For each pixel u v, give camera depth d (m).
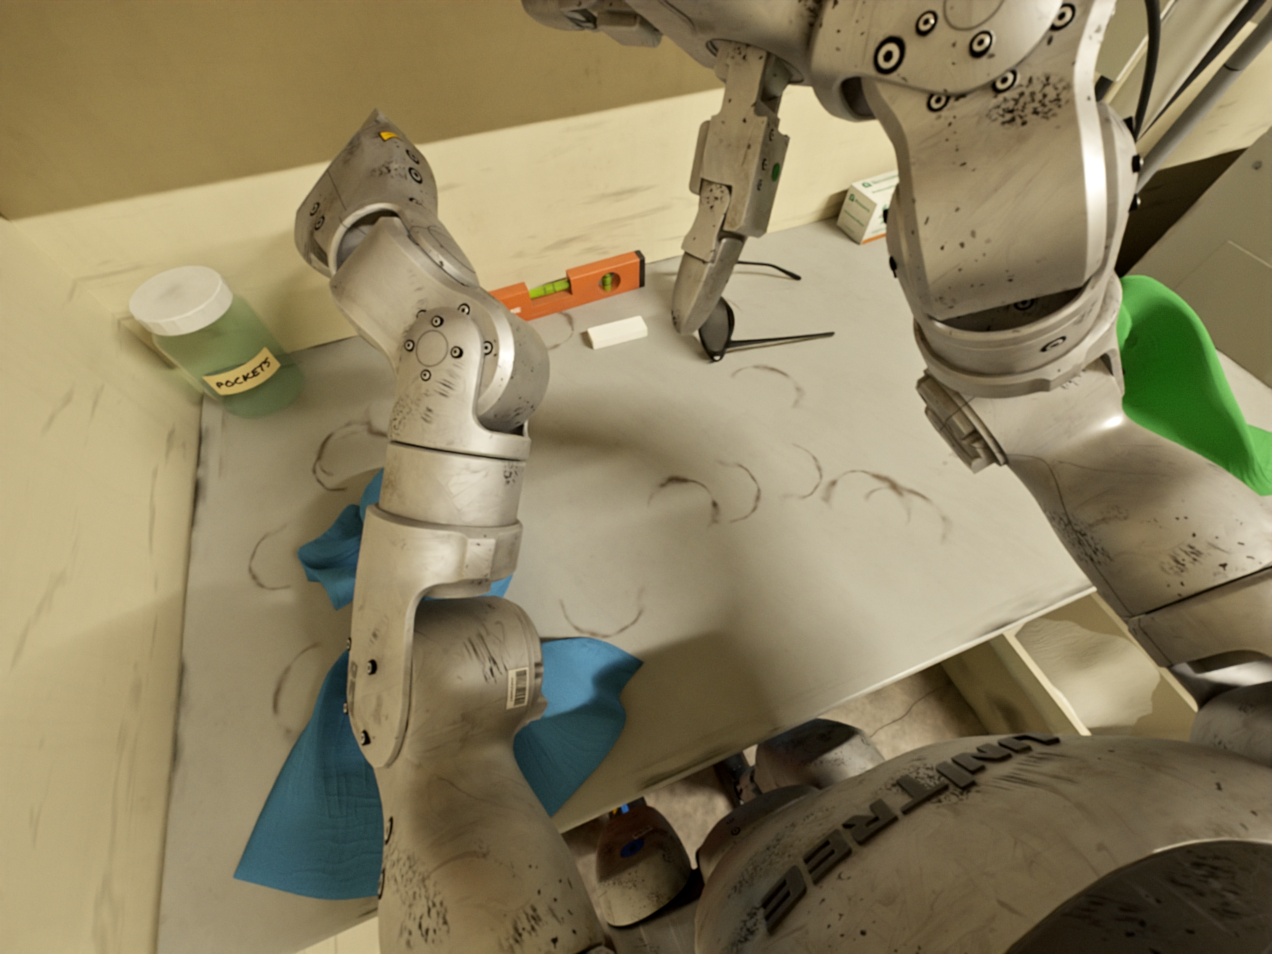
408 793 0.184
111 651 0.356
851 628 0.393
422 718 0.187
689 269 0.201
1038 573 0.416
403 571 0.193
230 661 0.383
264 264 0.476
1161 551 0.199
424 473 0.198
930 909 0.147
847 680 0.373
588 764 0.336
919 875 0.159
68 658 0.325
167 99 0.365
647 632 0.393
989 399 0.237
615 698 0.355
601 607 0.403
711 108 0.509
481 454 0.202
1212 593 0.188
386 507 0.204
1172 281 0.783
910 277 0.160
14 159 0.362
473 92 0.427
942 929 0.142
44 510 0.341
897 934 0.145
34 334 0.376
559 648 0.353
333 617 0.400
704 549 0.429
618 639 0.390
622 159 0.518
